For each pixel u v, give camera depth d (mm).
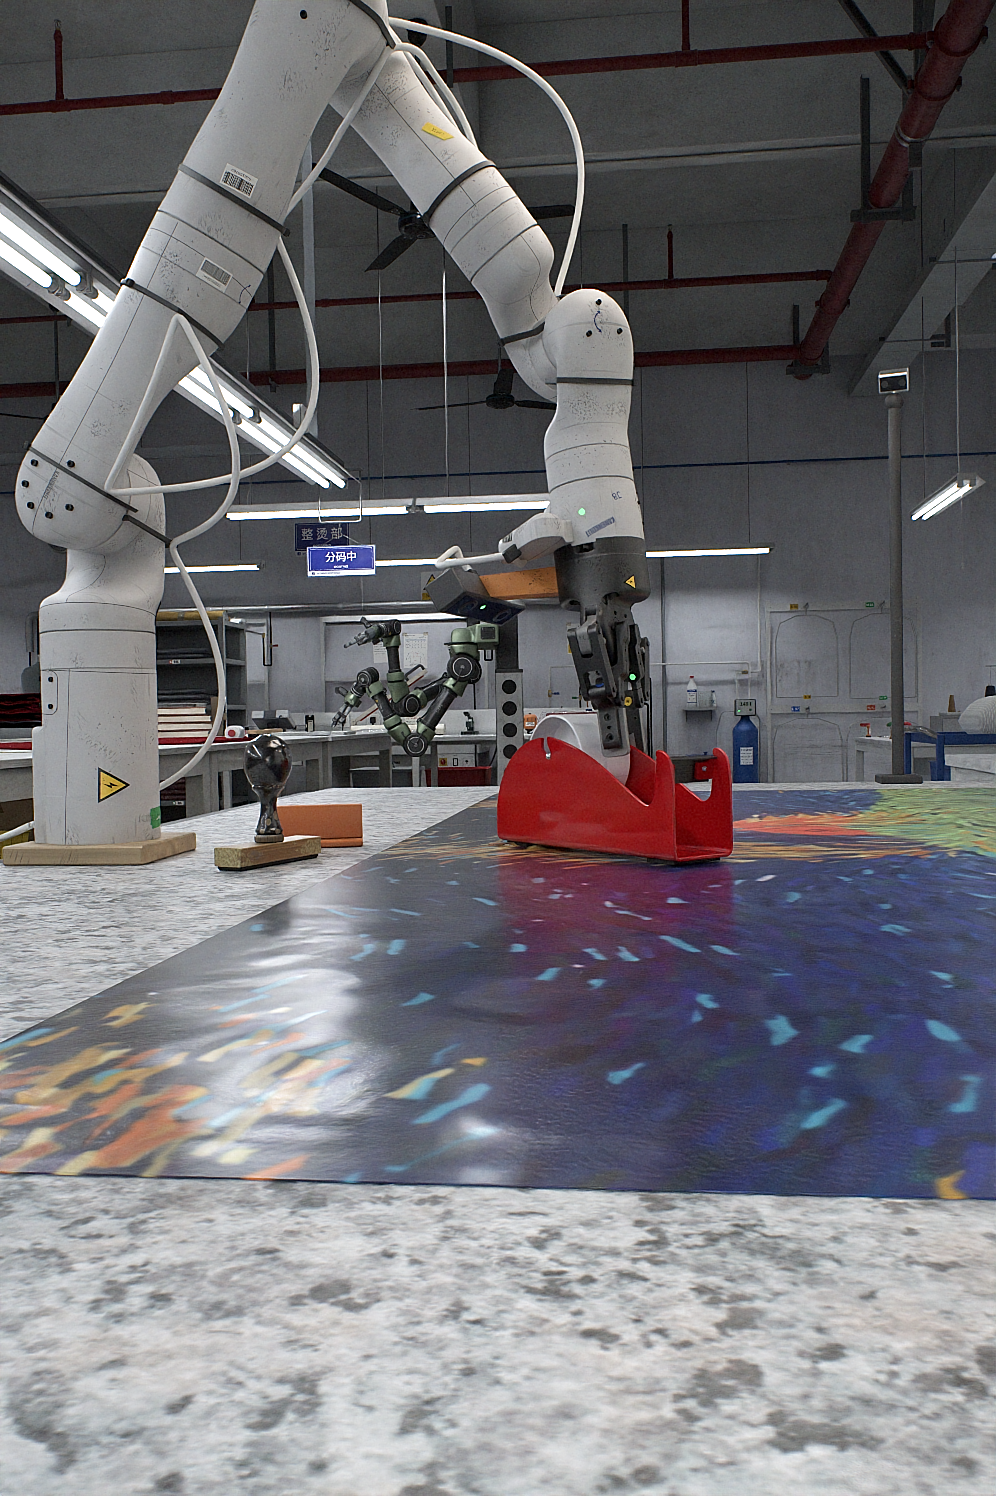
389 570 10880
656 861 918
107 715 1000
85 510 980
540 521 956
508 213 979
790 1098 356
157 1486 182
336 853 1043
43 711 1016
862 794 1638
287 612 10988
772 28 6849
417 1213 281
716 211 9681
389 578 10882
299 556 10960
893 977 515
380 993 503
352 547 5297
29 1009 490
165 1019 466
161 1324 231
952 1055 397
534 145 7006
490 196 974
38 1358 220
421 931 648
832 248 9823
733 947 587
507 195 983
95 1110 357
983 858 916
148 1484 183
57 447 978
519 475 10736
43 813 1017
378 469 10868
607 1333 225
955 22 4990
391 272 10207
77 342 10511
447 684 5184
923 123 5794
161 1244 267
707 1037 425
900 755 1888
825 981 510
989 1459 185
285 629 10994
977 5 4831
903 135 5960
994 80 6730
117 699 1004
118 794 1005
